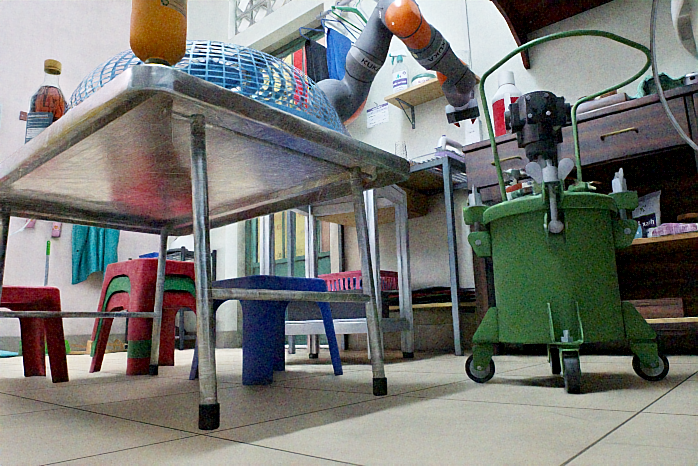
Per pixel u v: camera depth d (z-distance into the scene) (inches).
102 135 32.66
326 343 126.82
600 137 66.28
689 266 72.31
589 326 36.53
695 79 63.23
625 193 40.63
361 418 27.67
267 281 49.29
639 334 38.47
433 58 76.76
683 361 53.55
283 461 19.15
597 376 43.26
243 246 151.27
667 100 63.01
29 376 61.23
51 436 24.79
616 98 67.59
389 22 70.72
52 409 33.82
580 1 86.96
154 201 52.23
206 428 25.51
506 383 40.96
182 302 66.55
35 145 33.74
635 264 76.93
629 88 80.96
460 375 48.57
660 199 75.69
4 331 132.44
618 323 37.68
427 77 100.69
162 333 74.97
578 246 37.54
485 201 77.50
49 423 28.47
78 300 147.79
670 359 56.68
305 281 52.93
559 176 37.41
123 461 19.69
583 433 21.98
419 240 103.80
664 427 22.40
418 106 107.72
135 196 50.07
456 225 98.67
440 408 30.05
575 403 29.92
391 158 39.90
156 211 56.58
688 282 72.17
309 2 134.60
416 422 26.00
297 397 36.89
